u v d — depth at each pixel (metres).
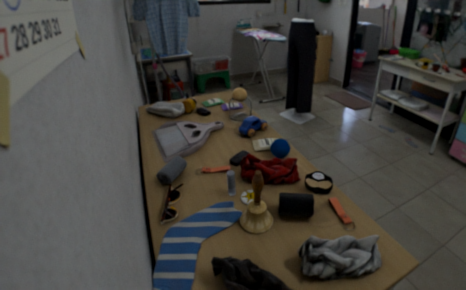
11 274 0.090
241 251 0.532
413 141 2.546
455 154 2.151
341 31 3.771
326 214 0.627
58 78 0.226
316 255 0.471
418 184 1.945
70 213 0.187
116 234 0.313
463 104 2.266
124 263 0.306
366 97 3.638
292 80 2.867
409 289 1.185
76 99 0.277
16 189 0.118
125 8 1.780
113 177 0.391
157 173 0.705
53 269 0.132
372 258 0.486
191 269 0.486
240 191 0.705
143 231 0.547
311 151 2.399
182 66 2.564
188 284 0.455
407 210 1.702
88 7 0.425
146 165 0.805
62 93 0.231
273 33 3.355
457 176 2.010
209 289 0.452
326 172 2.114
